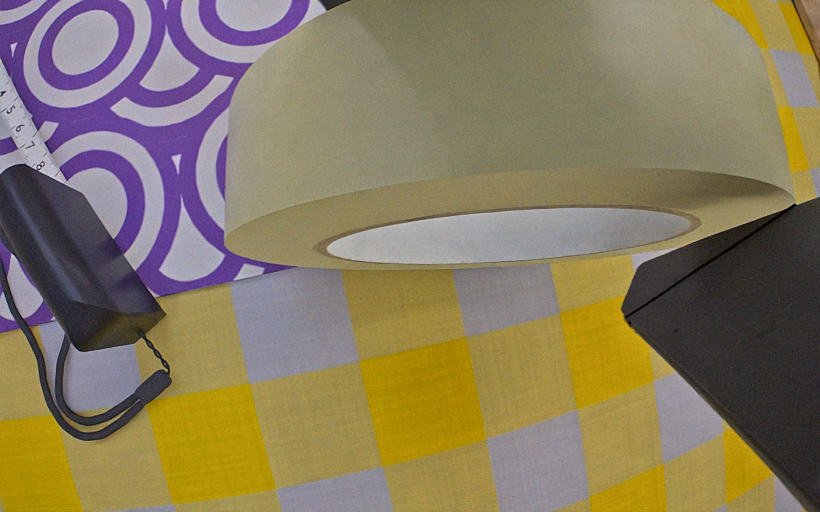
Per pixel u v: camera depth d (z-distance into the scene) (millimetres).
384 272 156
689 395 171
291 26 157
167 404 139
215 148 148
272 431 144
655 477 165
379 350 153
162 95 147
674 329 54
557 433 160
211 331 144
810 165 202
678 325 54
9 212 94
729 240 57
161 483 135
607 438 163
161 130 145
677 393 170
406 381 153
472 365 157
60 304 94
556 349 163
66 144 139
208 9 153
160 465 136
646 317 61
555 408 161
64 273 96
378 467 148
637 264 173
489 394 157
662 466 166
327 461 146
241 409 143
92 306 97
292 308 150
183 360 142
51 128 138
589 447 161
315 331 150
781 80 205
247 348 146
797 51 213
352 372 150
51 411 127
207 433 140
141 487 134
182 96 148
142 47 147
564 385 162
